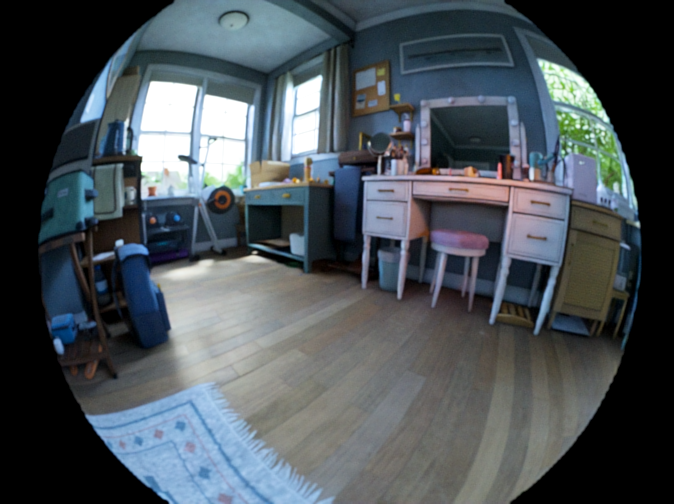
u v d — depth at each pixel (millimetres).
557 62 587
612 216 529
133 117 1427
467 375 674
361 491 308
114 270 595
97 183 588
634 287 451
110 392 381
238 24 1301
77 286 584
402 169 1226
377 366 764
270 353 809
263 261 2147
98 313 501
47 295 330
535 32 528
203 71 1869
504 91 1040
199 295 1267
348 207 1653
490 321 1022
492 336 905
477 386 610
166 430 364
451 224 1480
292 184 1749
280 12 1303
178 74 1656
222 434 419
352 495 297
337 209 1718
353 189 1606
